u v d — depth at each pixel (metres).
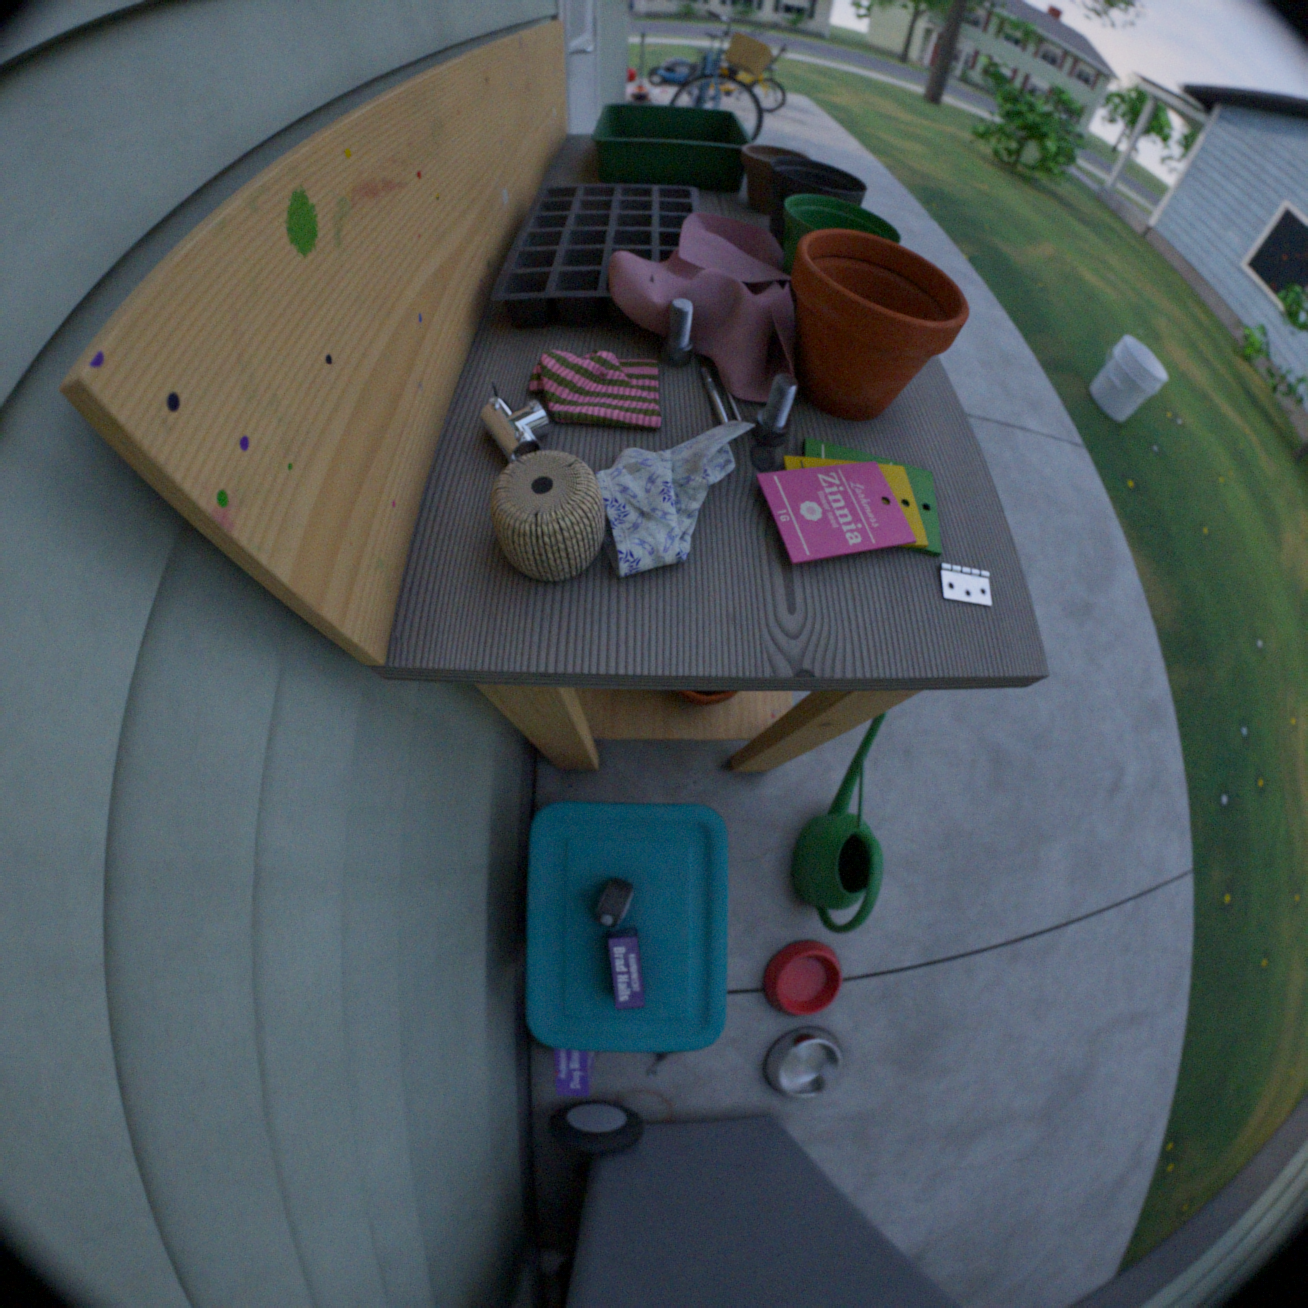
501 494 0.313
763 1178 0.579
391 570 0.348
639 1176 0.608
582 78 1.048
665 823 0.775
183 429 0.137
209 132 0.115
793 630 0.363
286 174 0.145
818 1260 0.335
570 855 0.750
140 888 0.148
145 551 0.162
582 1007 0.660
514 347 0.468
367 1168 0.254
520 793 1.031
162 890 0.161
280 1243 0.115
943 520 0.407
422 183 0.282
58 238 0.068
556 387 0.419
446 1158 0.414
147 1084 0.105
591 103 1.319
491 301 0.502
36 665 0.104
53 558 0.112
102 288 0.105
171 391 0.126
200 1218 0.081
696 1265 0.357
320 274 0.202
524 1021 0.930
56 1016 0.073
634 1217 0.480
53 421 0.102
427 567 0.372
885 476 0.407
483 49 0.293
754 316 0.413
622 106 0.676
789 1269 0.327
